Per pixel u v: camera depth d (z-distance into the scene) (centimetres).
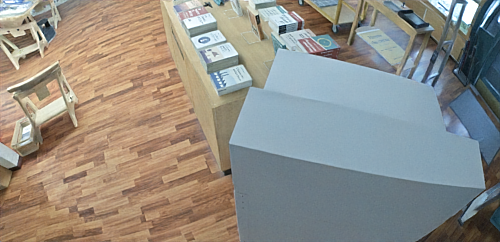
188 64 180.6
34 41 349.6
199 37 178.2
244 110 72.3
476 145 67.3
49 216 161.0
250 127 68.9
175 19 205.0
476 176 59.5
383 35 307.4
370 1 264.8
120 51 305.9
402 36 359.6
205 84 158.3
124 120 238.3
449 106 272.1
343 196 73.4
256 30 184.4
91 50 310.2
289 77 114.6
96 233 165.1
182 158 217.3
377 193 68.4
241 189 85.1
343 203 76.8
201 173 209.8
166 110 248.3
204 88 156.2
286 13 199.2
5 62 305.7
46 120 206.0
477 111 271.5
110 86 266.3
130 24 347.2
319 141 67.1
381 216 80.2
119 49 308.7
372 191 68.1
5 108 237.0
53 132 221.3
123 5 391.1
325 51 165.6
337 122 71.1
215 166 214.5
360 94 110.4
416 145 67.2
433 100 112.7
